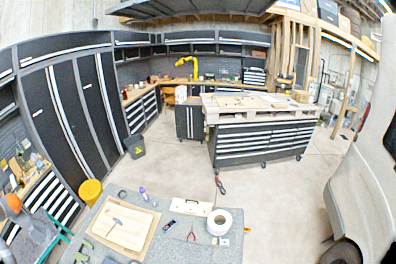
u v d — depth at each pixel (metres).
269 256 1.003
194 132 2.815
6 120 0.668
